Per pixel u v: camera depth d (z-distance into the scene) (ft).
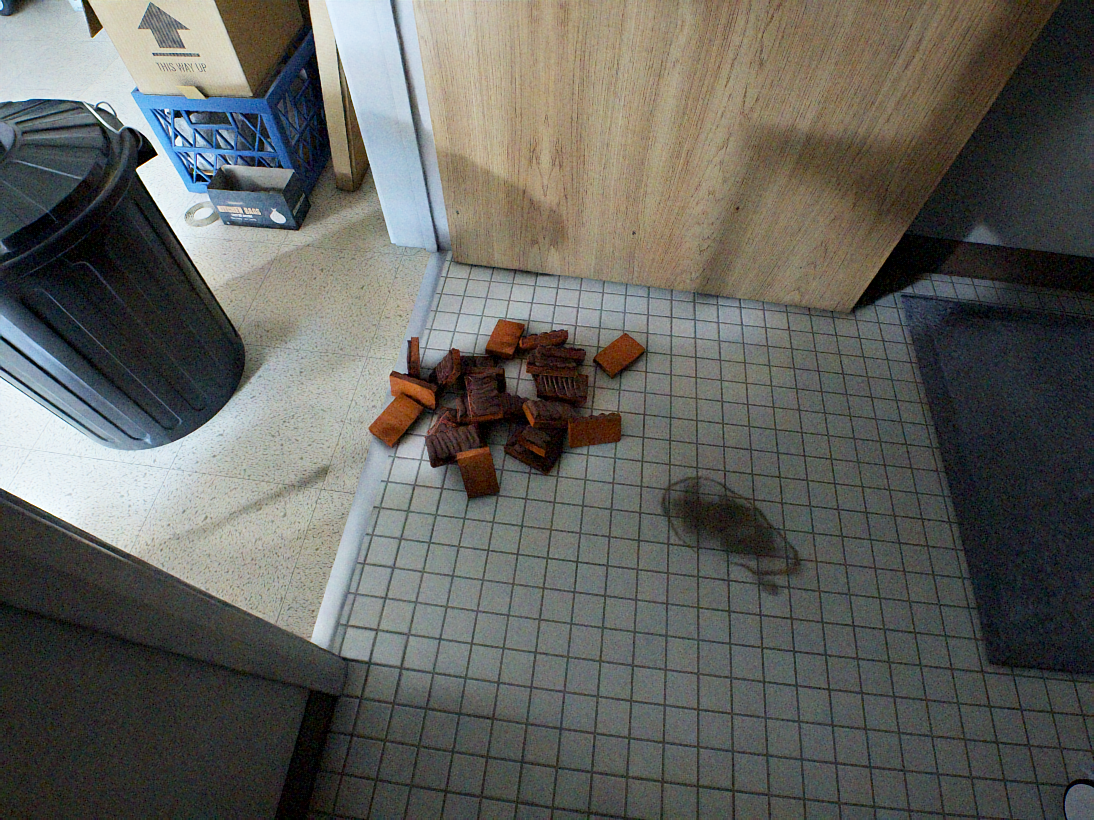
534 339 3.778
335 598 3.087
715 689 2.876
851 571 3.186
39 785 1.155
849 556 3.230
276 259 4.400
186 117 4.137
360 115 3.556
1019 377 3.844
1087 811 2.432
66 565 1.139
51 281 2.424
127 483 3.431
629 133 3.221
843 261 3.731
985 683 2.880
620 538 3.282
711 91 2.939
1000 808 2.592
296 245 4.479
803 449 3.581
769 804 2.618
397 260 4.396
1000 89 2.661
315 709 2.613
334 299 4.191
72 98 5.597
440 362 3.679
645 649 2.975
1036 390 3.790
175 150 4.407
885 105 2.836
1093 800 2.413
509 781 2.667
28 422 3.645
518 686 2.881
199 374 3.404
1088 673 2.896
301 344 3.978
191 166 4.997
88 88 5.688
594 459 3.538
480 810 2.605
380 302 4.177
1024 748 2.721
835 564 3.207
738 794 2.640
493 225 3.974
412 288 4.248
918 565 3.202
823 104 2.892
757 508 3.376
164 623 1.461
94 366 2.855
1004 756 2.705
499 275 4.319
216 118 4.391
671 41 2.761
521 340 3.772
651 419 3.686
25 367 2.704
